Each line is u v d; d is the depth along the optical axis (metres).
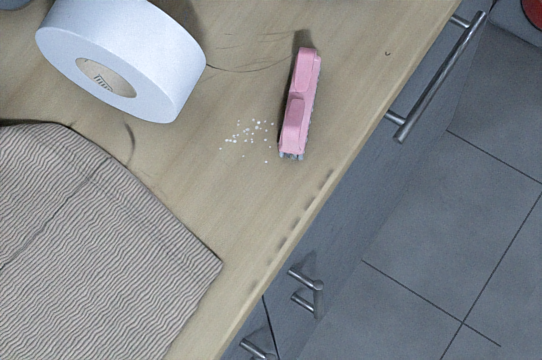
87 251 0.798
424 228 1.722
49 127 0.833
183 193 0.815
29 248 0.801
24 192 0.819
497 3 1.861
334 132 0.826
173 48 0.742
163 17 0.736
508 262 1.692
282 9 0.871
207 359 0.766
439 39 1.066
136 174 0.824
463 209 1.730
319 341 1.663
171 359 0.767
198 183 0.817
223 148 0.827
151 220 0.804
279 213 0.804
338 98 0.837
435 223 1.724
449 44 1.154
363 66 0.846
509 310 1.663
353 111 0.832
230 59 0.856
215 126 0.835
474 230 1.715
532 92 1.800
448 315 1.666
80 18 0.725
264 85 0.845
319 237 1.079
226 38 0.864
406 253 1.708
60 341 0.772
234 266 0.790
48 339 0.773
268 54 0.856
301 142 0.802
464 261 1.697
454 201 1.736
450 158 1.765
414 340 1.655
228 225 0.803
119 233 0.802
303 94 0.817
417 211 1.734
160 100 0.766
